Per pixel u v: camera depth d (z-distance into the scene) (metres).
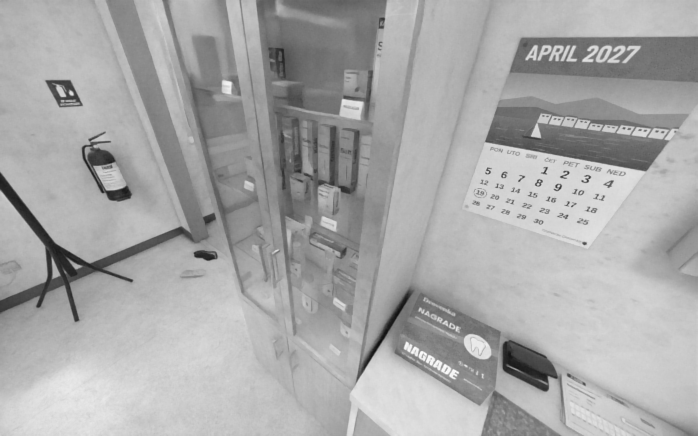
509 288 0.748
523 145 0.579
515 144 0.588
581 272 0.620
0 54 1.391
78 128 1.736
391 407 0.638
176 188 2.154
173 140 2.005
